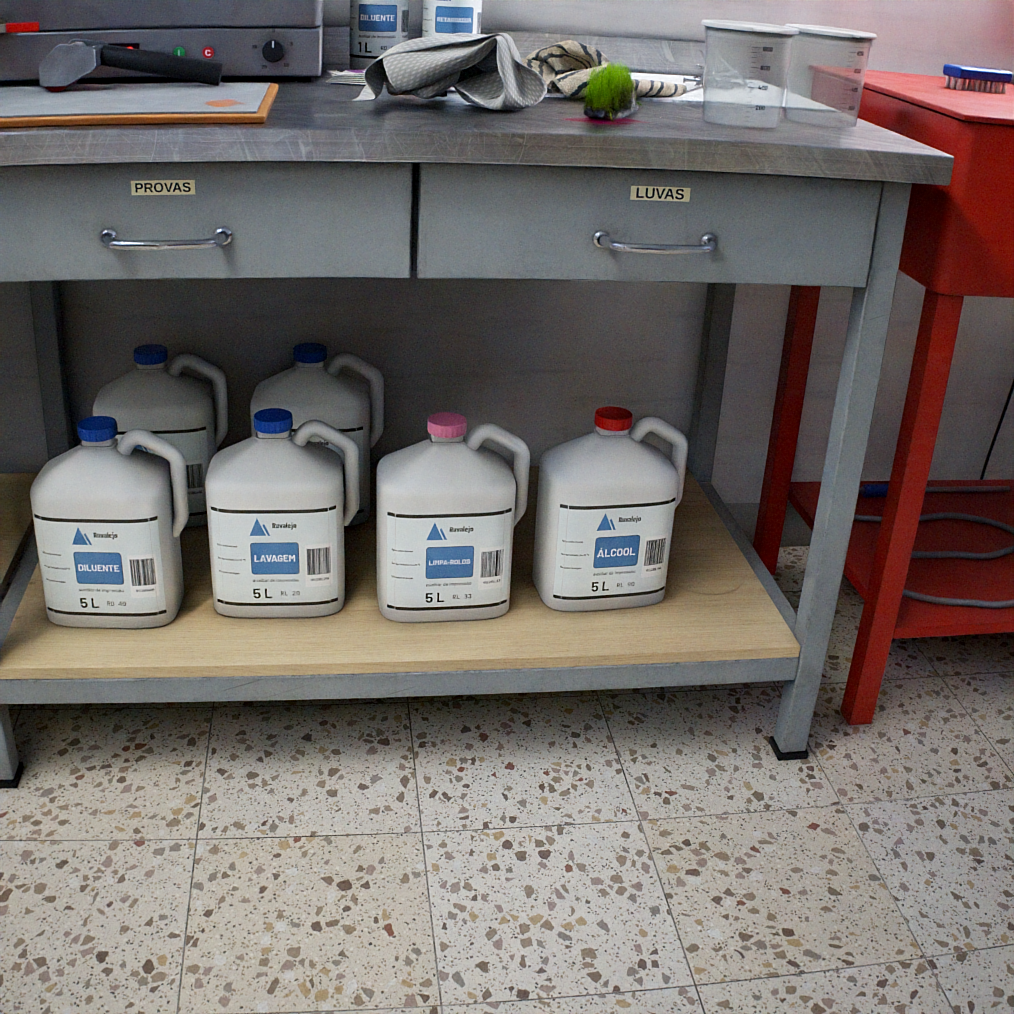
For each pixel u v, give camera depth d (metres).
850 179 1.358
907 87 1.662
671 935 1.421
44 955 1.326
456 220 1.322
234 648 1.592
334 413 1.837
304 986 1.320
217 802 1.602
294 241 1.308
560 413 2.178
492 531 1.629
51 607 1.603
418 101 1.453
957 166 1.446
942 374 1.577
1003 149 1.435
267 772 1.668
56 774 1.628
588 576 1.696
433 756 1.723
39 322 1.901
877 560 1.728
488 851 1.547
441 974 1.350
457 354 2.102
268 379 1.897
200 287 1.987
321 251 1.317
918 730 1.824
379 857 1.525
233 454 1.606
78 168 1.238
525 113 1.394
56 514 1.534
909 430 1.620
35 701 1.540
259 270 1.317
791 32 1.344
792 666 1.676
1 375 2.004
